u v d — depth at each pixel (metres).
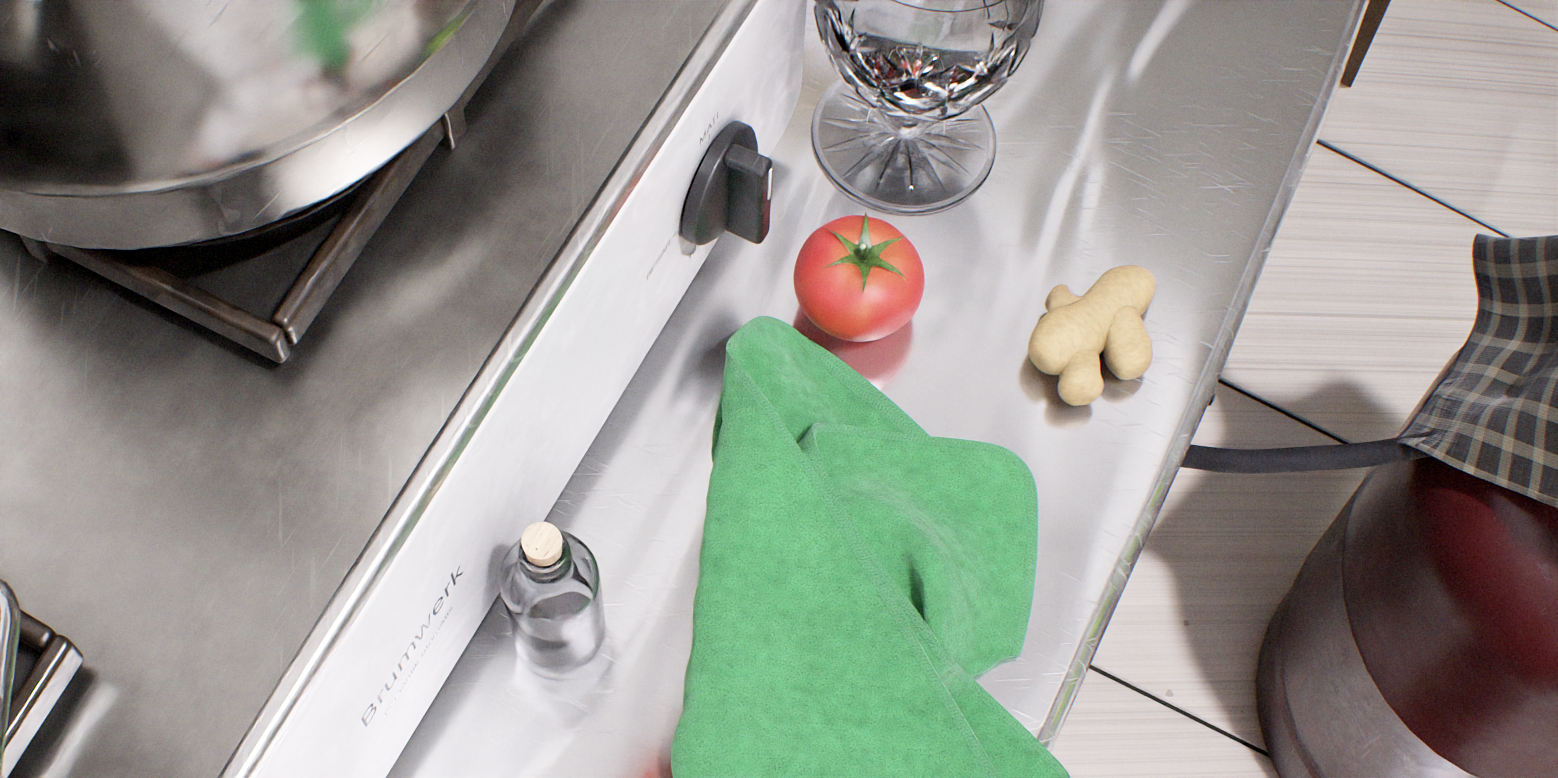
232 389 0.675
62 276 0.701
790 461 0.786
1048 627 0.783
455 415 0.657
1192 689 1.465
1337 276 1.612
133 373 0.681
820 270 0.809
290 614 0.638
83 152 0.586
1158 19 0.910
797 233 0.868
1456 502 1.046
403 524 0.642
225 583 0.644
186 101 0.570
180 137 0.586
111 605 0.644
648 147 0.699
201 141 0.590
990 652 0.772
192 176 0.604
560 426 0.751
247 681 0.629
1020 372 0.832
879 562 0.777
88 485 0.663
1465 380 1.069
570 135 0.711
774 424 0.790
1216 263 0.850
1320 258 1.621
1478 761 1.141
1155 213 0.863
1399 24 1.727
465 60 0.648
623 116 0.714
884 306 0.805
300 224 0.702
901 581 0.779
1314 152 1.668
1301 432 1.551
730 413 0.801
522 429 0.707
